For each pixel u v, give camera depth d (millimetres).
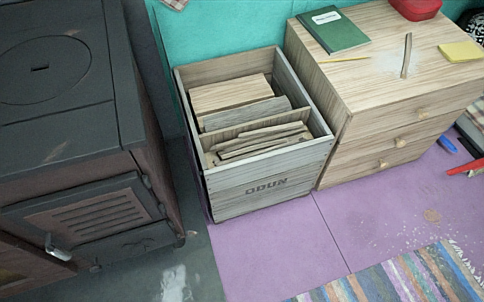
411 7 951
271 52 1086
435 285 994
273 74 1159
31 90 522
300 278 1012
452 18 1285
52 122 480
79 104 501
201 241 1080
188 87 1096
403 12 985
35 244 674
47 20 633
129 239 777
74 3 667
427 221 1117
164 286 999
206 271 1024
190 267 1032
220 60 1041
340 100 803
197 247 1069
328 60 869
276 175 931
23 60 565
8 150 452
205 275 1017
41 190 523
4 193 498
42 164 438
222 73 1093
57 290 996
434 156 1273
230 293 989
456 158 1266
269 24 1013
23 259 655
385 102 786
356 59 877
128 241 786
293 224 1116
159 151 840
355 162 1065
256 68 1127
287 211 1144
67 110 506
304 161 912
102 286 1001
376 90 810
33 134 468
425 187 1193
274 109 973
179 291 990
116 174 555
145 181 569
